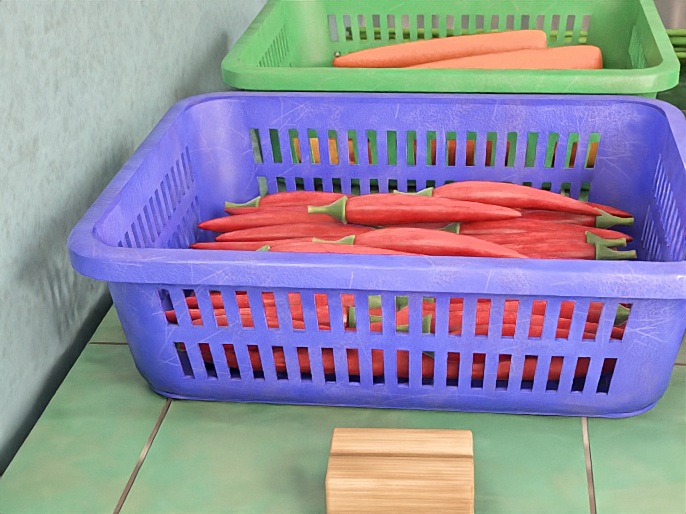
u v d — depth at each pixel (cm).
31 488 52.8
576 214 68.8
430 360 57.3
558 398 55.3
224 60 80.4
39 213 62.8
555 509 50.4
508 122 71.7
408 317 59.4
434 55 93.9
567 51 88.6
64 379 61.2
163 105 85.2
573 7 96.1
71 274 67.8
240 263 52.3
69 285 67.5
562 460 53.5
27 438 56.4
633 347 53.3
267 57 89.6
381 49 95.0
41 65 62.5
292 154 81.8
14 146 59.4
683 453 53.8
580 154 71.8
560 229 67.5
